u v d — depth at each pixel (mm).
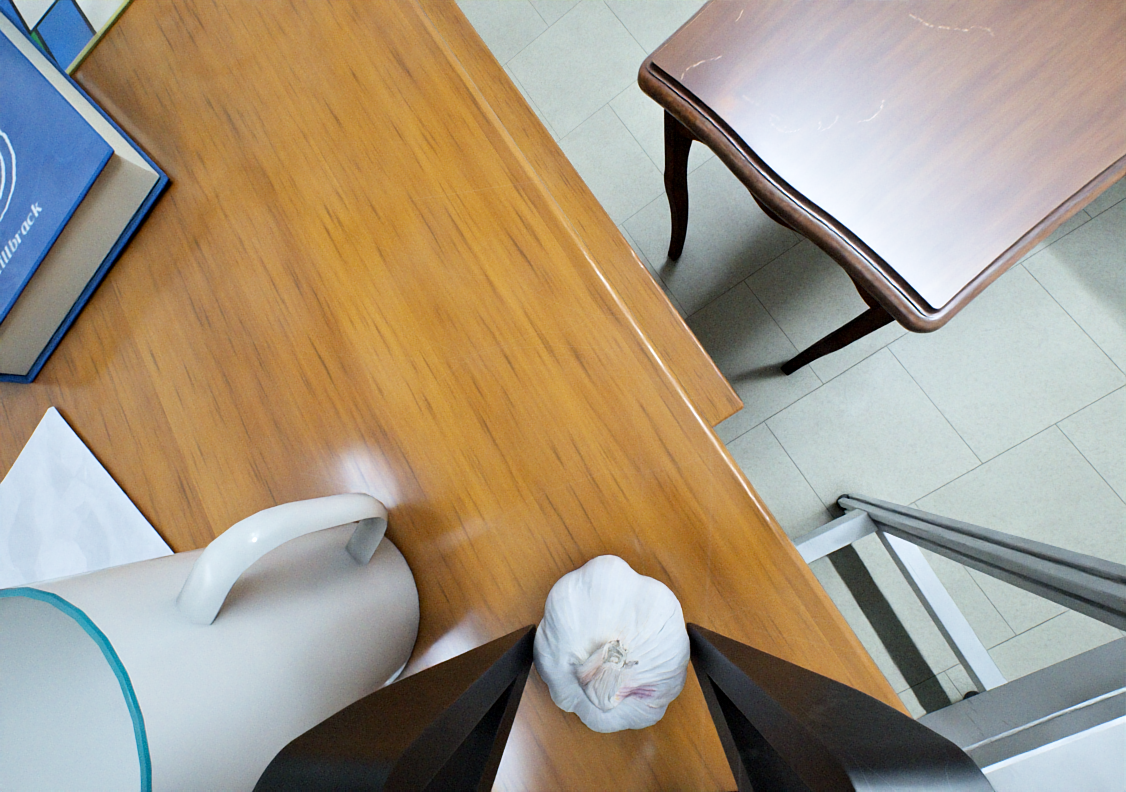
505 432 155
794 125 393
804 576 130
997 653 717
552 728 143
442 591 155
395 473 164
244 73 198
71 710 111
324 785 52
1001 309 755
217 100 201
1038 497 722
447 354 163
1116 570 314
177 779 76
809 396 814
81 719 112
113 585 88
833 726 61
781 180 395
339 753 56
